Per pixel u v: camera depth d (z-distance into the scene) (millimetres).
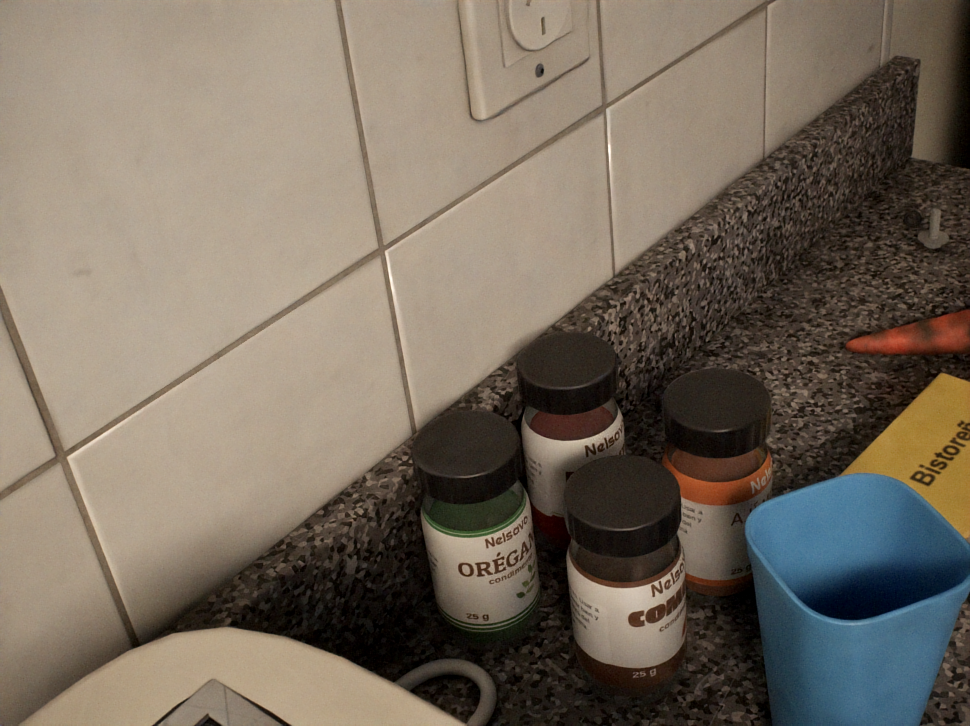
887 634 386
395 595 529
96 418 406
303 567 476
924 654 402
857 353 663
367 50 450
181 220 409
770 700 452
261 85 417
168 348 421
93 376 400
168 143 395
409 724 253
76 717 265
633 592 450
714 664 500
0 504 388
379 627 527
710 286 668
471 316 548
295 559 476
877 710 413
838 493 437
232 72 406
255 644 277
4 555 394
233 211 425
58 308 382
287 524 496
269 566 474
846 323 687
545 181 561
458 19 483
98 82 369
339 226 467
